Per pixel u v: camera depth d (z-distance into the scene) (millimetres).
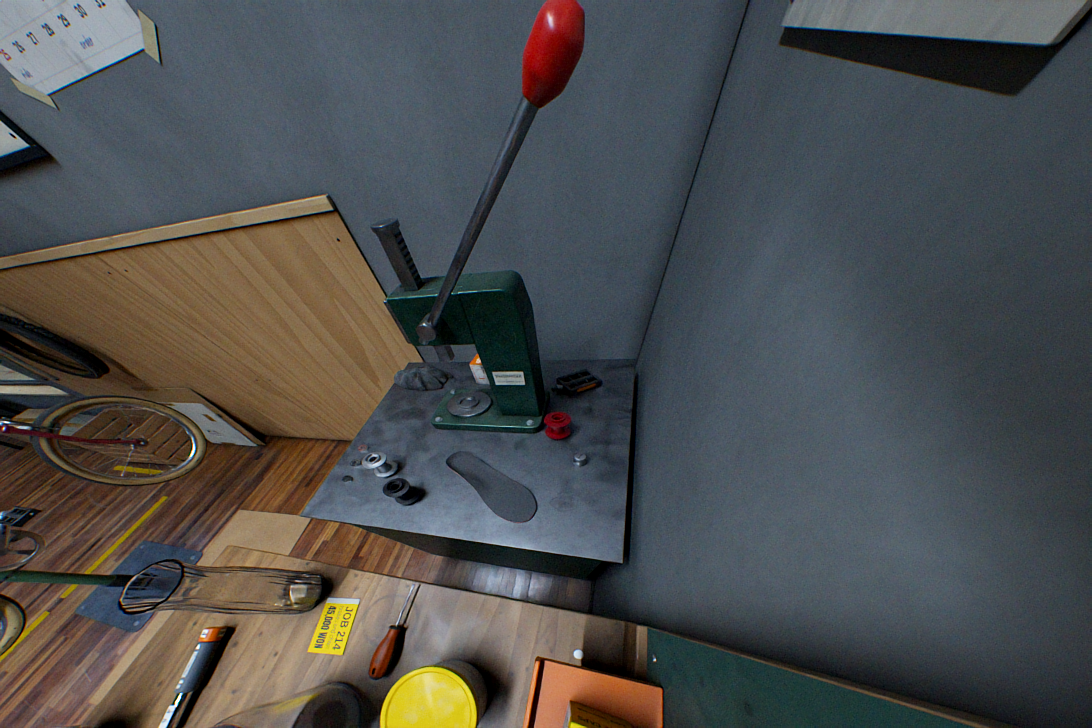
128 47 507
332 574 483
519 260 720
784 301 197
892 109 136
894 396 114
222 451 2122
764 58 298
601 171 549
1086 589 65
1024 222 85
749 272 255
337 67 488
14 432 964
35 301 1177
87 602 1552
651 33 411
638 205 585
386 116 531
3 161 706
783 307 197
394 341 1038
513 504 605
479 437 738
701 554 260
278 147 598
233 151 617
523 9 410
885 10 143
